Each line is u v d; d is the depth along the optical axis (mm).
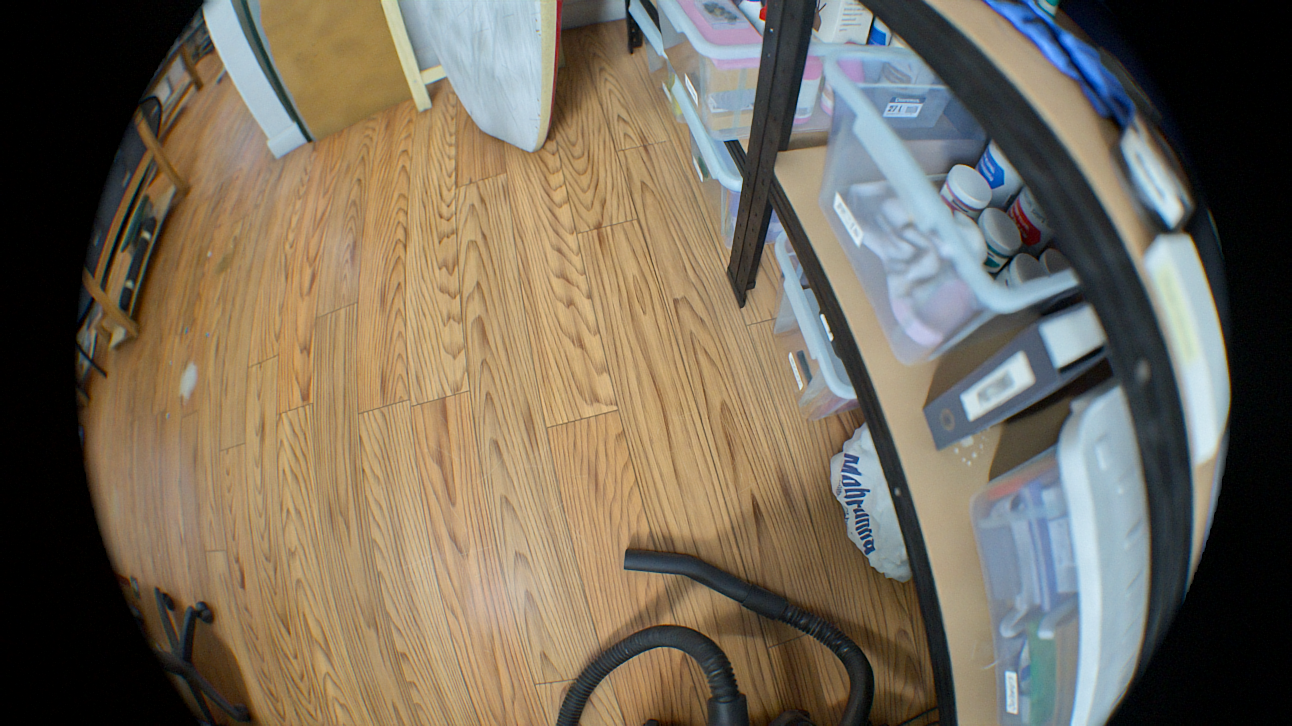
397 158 1161
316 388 920
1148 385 141
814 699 679
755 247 763
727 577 744
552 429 875
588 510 822
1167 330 121
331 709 651
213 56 2488
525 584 776
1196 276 108
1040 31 195
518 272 997
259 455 863
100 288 680
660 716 683
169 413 908
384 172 1145
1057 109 172
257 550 780
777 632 732
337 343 957
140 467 838
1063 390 477
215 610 704
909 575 668
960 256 480
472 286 990
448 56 956
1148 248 138
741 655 721
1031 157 197
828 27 602
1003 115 205
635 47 1286
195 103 1869
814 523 799
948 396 424
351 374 928
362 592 762
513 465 853
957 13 206
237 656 663
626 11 1140
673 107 1142
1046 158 183
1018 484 373
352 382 921
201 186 1301
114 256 804
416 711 674
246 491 831
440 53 966
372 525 812
